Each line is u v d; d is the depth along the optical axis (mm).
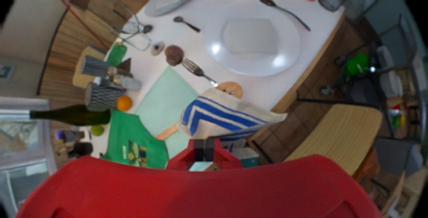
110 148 321
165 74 259
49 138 297
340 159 128
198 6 243
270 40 188
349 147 122
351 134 131
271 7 175
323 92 697
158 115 262
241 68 201
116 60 319
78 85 412
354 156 101
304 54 181
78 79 392
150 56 275
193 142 89
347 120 158
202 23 239
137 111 281
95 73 271
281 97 198
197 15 243
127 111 294
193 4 247
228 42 217
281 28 182
